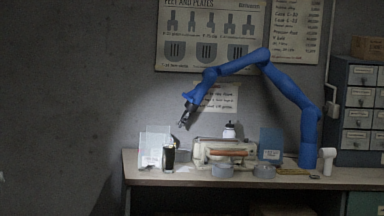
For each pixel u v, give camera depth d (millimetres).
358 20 3688
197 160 3411
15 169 3588
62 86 3538
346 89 3456
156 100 3621
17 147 3567
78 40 3504
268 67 3549
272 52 3643
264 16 3613
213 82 3461
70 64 3522
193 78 3625
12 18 3439
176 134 3671
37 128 3563
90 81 3553
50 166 3611
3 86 3497
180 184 3116
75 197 3662
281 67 3680
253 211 3537
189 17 3546
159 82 3604
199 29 3566
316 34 3657
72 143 3603
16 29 3452
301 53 3666
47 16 3460
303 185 3200
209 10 3554
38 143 3578
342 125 3491
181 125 3474
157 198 3701
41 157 3595
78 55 3519
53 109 3555
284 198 3638
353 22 3686
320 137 3788
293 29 3635
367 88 3462
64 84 3538
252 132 3728
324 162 3348
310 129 3401
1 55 3466
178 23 3544
